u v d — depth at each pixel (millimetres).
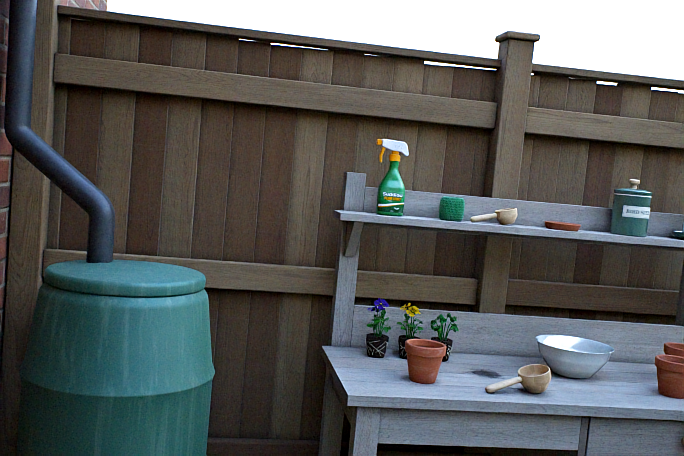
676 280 2673
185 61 2344
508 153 2454
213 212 2400
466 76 2488
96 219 2001
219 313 2442
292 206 2444
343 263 2320
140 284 1835
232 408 2469
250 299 2453
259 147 2398
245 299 2439
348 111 2391
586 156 2574
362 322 2347
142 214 2368
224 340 2450
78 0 3007
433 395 1905
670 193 2646
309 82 2365
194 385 1926
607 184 2598
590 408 1947
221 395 2465
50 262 2294
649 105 2604
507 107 2438
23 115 2046
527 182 2551
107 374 1802
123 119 2328
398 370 2118
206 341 2003
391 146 2229
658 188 2630
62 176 2015
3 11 2044
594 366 2178
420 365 1991
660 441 2019
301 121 2421
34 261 2255
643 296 2613
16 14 2015
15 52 2022
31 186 2234
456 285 2503
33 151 2029
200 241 2407
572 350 2352
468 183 2520
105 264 1989
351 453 1898
